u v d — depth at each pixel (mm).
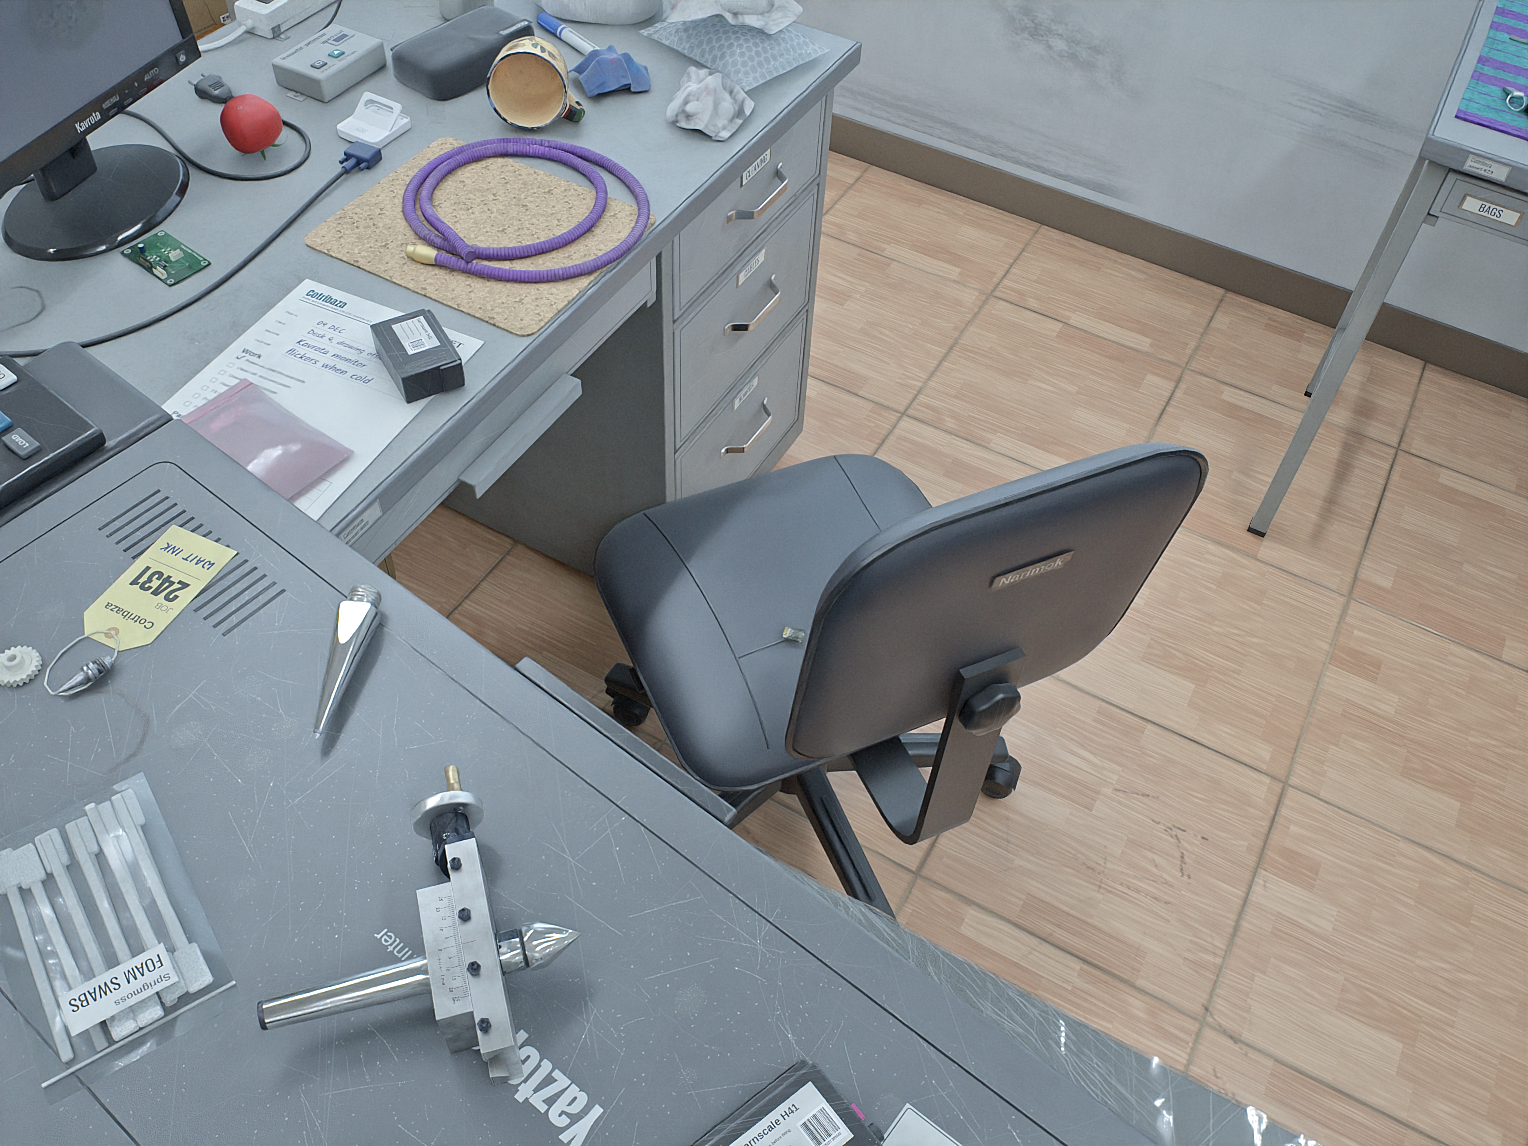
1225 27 2228
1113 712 1892
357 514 1083
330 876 649
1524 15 1771
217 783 680
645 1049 600
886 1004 619
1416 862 1752
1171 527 1028
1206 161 2410
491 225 1342
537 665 741
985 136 2611
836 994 621
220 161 1404
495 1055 585
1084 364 2394
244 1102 576
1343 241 2379
